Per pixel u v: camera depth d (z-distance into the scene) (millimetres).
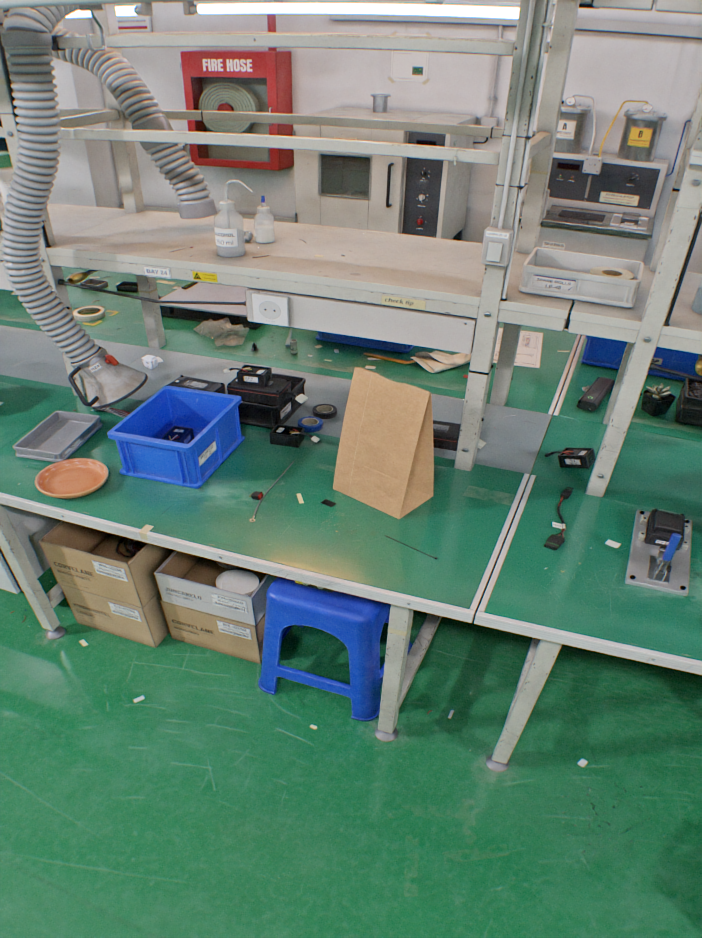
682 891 1519
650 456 1764
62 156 4580
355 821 1676
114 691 1991
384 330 1501
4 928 1416
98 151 4602
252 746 1854
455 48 1084
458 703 1989
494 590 1356
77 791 1716
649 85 3448
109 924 1439
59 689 1987
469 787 1761
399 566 1409
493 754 1765
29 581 1954
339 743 1870
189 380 1964
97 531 2164
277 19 3792
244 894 1512
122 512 1531
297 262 1541
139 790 1728
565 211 3738
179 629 2114
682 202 1129
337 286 1465
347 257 1577
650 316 1287
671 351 2067
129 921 1447
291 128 4210
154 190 4845
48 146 1349
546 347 2296
